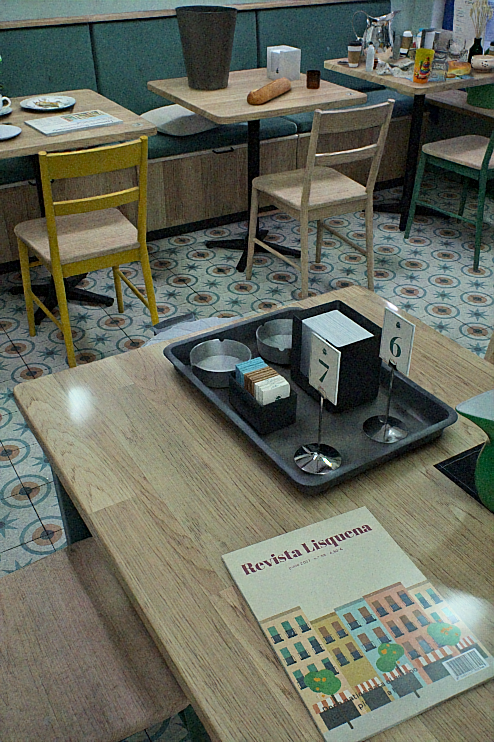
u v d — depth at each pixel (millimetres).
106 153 2175
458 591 874
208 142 3471
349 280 3265
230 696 760
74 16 3325
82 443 1107
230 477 1044
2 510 2050
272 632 818
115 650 1141
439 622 830
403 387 1182
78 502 1005
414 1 4254
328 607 847
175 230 3669
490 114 3807
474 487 1025
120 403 1194
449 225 3805
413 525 965
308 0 3831
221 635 822
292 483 1021
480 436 1123
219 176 3605
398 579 882
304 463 1056
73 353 2489
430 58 3120
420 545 936
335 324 1180
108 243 2458
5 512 2043
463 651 798
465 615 845
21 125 2608
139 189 2345
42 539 1959
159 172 3429
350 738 716
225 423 1149
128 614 1197
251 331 1347
